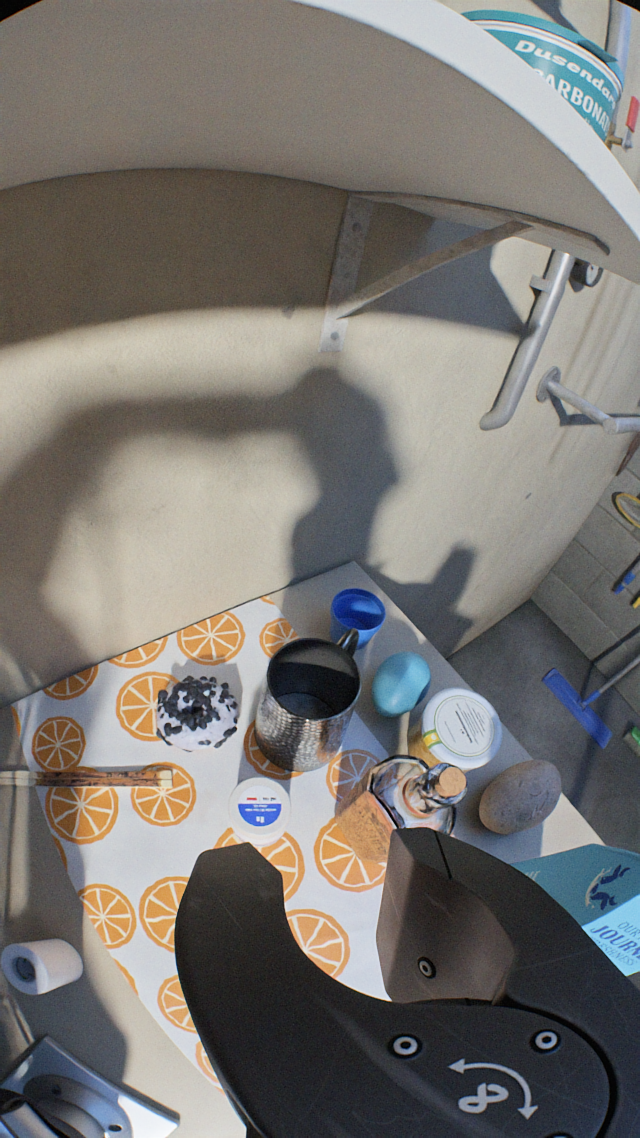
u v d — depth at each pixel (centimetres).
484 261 30.1
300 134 7.8
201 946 5.6
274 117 6.1
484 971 6.1
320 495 44.2
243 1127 11.7
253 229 19.1
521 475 74.4
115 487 28.3
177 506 33.6
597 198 6.3
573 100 5.6
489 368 44.0
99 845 28.5
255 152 10.5
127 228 14.9
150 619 41.6
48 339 17.3
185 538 36.8
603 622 160.6
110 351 20.5
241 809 26.4
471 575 99.8
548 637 176.7
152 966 22.3
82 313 17.5
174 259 18.2
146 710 38.2
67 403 21.2
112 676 39.8
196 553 39.1
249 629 47.1
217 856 9.6
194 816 32.5
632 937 12.8
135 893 26.5
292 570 51.5
